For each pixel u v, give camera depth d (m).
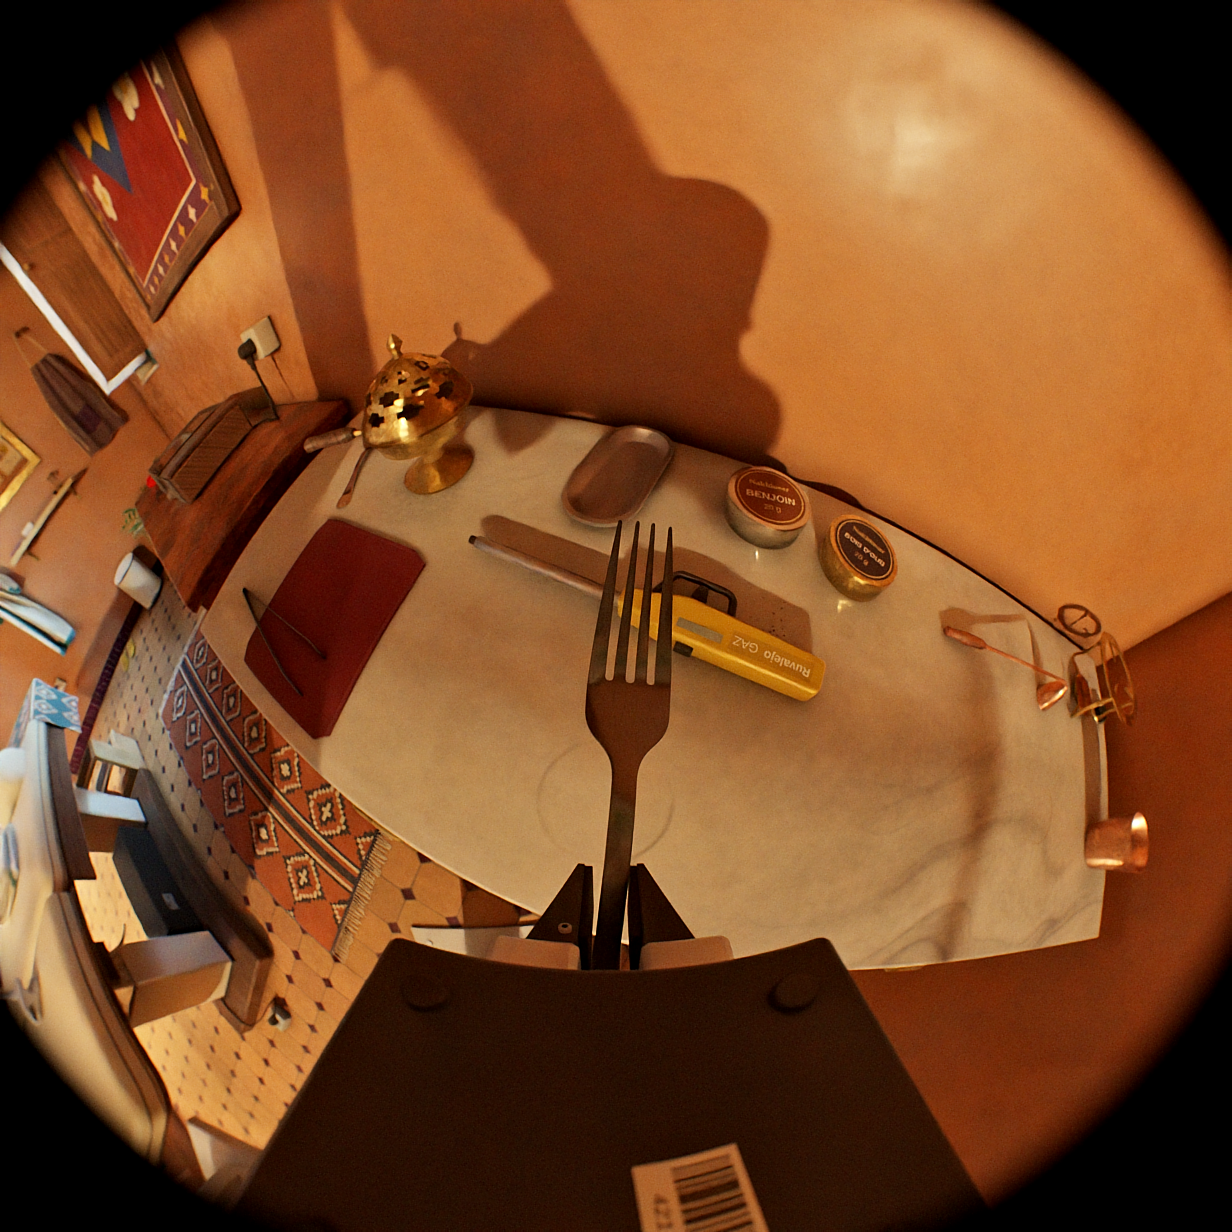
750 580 0.293
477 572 0.301
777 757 0.231
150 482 0.486
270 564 0.317
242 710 0.997
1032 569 0.246
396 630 0.278
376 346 0.375
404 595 0.290
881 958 0.138
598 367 0.340
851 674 0.254
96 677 0.852
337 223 0.191
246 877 0.680
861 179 0.088
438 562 0.307
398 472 0.365
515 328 0.321
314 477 0.380
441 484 0.343
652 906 0.068
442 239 0.226
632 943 0.061
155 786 0.720
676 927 0.060
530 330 0.320
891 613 0.277
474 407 0.414
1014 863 0.144
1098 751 0.164
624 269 0.235
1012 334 0.109
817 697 0.248
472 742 0.240
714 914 0.181
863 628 0.272
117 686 0.964
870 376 0.227
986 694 0.232
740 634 0.249
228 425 0.420
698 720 0.245
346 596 0.291
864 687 0.249
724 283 0.218
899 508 0.318
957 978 0.214
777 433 0.327
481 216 0.200
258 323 0.312
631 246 0.212
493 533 0.319
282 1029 0.349
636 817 0.217
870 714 0.239
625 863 0.085
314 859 0.776
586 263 0.237
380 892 0.764
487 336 0.337
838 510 0.330
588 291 0.264
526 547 0.311
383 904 0.745
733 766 0.230
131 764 0.679
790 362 0.257
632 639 0.273
